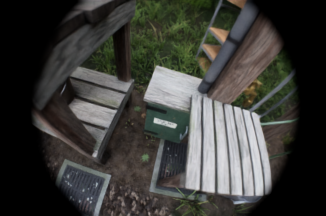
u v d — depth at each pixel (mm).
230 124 433
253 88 456
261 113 1351
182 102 476
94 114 614
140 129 934
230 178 326
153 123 633
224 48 362
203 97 484
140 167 783
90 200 607
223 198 762
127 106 1021
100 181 679
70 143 387
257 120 477
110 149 804
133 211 630
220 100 499
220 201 748
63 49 210
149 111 547
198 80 576
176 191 738
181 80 550
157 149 875
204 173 317
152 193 709
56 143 732
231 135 406
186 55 1643
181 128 617
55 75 211
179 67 1497
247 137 424
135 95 1110
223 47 365
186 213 612
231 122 440
